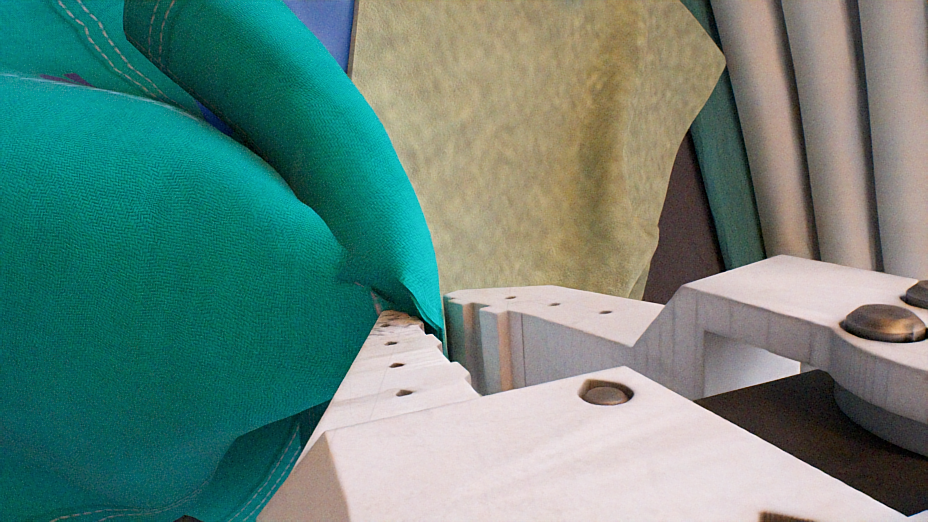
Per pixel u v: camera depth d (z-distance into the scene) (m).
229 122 0.153
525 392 0.055
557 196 0.359
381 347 0.093
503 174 0.330
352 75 0.260
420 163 0.289
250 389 0.121
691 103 0.457
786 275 0.069
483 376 0.113
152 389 0.124
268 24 0.145
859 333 0.053
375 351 0.091
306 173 0.131
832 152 0.466
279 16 0.150
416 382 0.077
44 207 0.120
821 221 0.501
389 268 0.109
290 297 0.117
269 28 0.144
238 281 0.119
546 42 0.348
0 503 0.183
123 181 0.123
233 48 0.143
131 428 0.129
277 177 0.131
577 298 0.104
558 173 0.361
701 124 0.471
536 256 0.350
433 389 0.074
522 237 0.343
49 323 0.123
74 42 0.190
